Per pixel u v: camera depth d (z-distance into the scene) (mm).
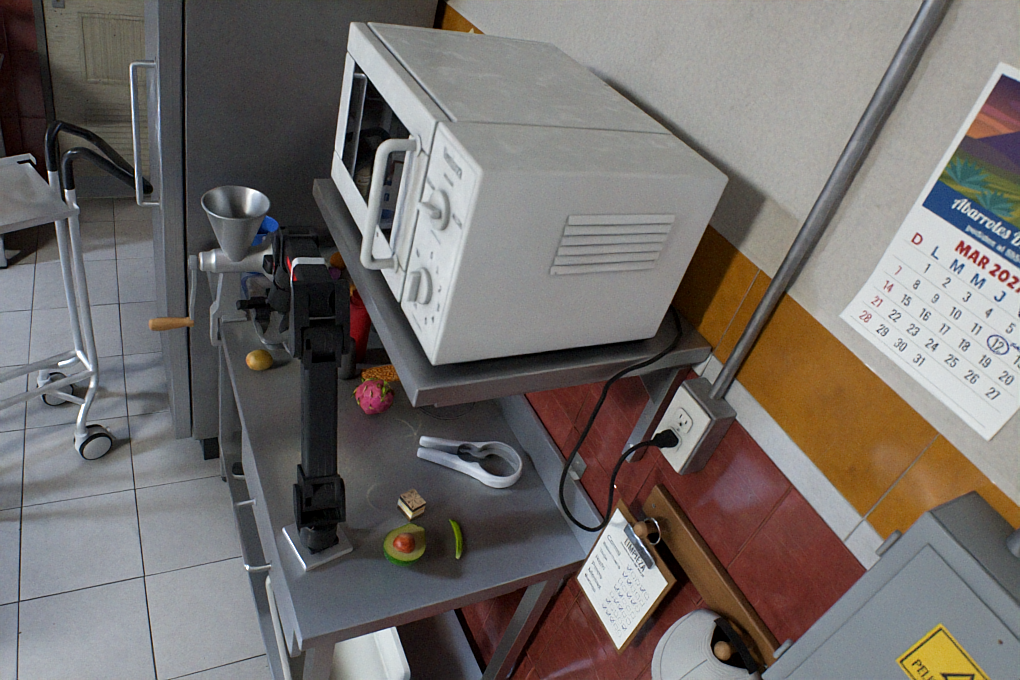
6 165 1804
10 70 2813
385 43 901
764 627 939
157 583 1930
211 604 1923
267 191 1760
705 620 961
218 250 1482
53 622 1766
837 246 811
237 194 1483
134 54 2990
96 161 1713
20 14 2699
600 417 1259
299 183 1784
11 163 1817
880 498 779
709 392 978
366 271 935
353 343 1464
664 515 1095
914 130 712
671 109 1037
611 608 1183
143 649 1776
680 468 1007
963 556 604
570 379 893
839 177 766
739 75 915
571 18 1235
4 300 2646
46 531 1960
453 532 1274
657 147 822
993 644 581
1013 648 565
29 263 2851
